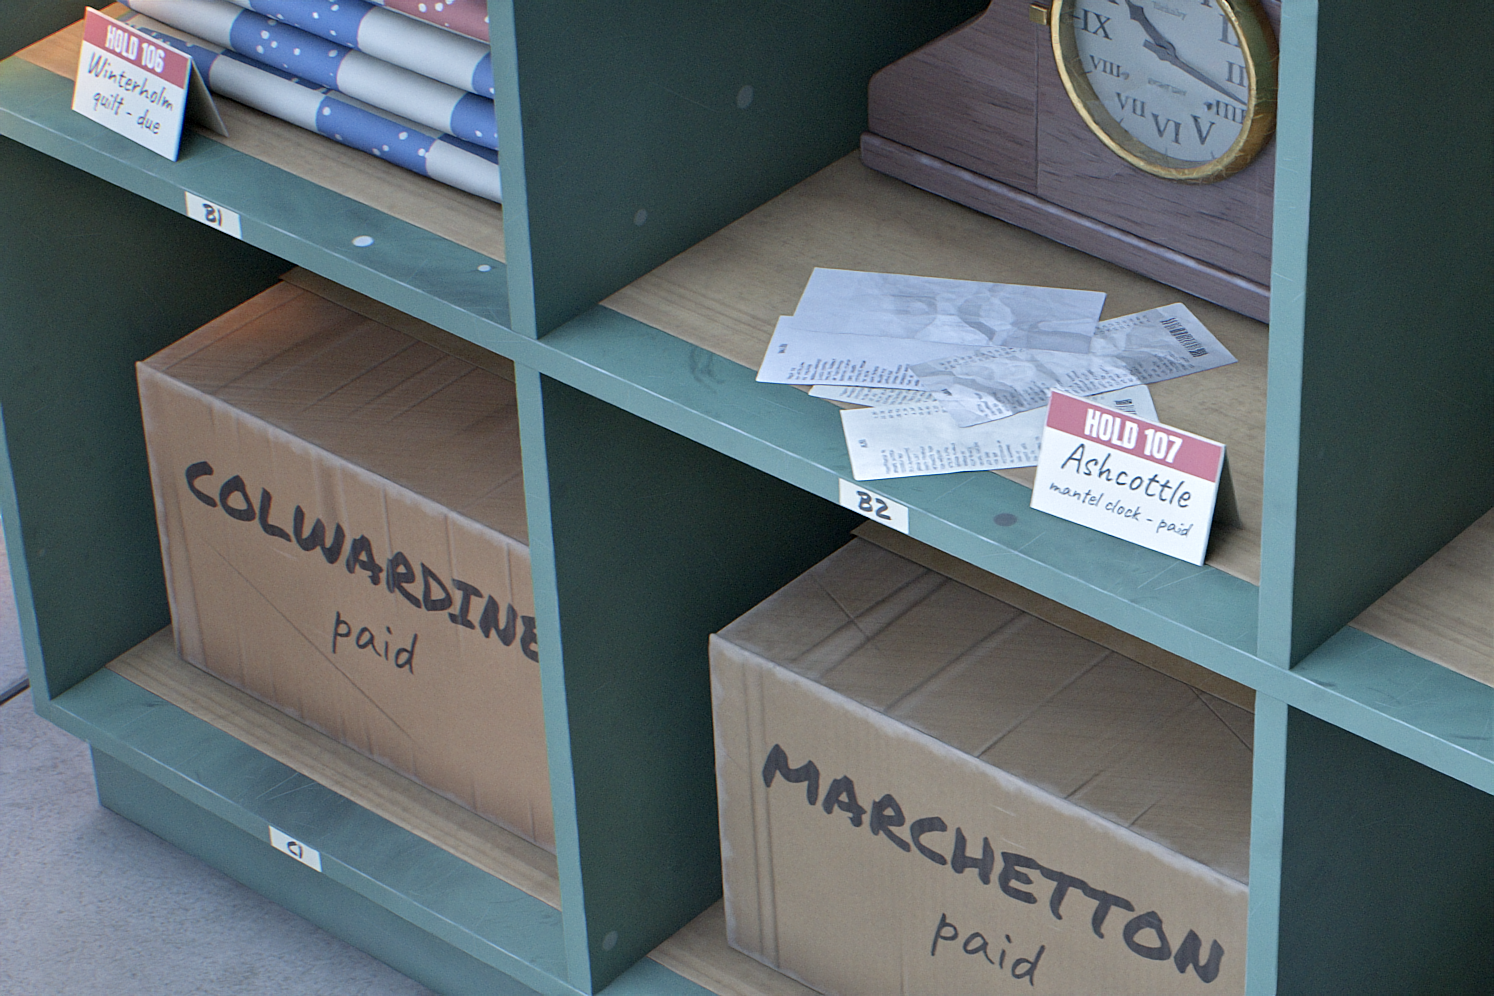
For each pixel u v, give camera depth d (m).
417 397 2.588
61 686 2.713
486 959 2.546
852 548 2.479
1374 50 1.850
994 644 2.406
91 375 2.627
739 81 2.280
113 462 2.675
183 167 2.356
